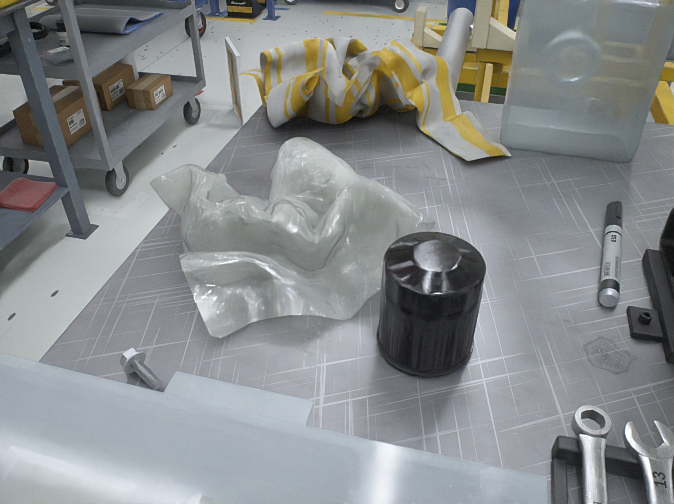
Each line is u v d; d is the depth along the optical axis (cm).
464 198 56.7
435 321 35.9
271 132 68.0
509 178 59.7
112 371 39.5
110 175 215.3
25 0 156.2
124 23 217.9
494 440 35.2
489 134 67.6
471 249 37.9
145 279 47.2
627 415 36.5
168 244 50.9
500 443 35.1
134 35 219.4
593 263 48.8
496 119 70.8
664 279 45.2
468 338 38.3
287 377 39.2
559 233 52.2
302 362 40.2
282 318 43.7
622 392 38.0
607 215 52.7
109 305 44.7
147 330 42.6
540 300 45.2
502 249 50.3
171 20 229.3
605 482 30.5
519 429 35.8
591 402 37.4
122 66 253.1
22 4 153.7
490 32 109.4
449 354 38.0
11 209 180.6
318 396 37.9
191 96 255.9
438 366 38.5
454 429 35.9
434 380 39.0
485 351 41.0
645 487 32.5
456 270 35.8
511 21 268.9
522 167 61.5
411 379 39.0
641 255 49.6
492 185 58.6
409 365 38.9
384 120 70.5
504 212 54.8
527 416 36.6
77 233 203.4
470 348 40.0
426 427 36.0
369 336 42.2
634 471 32.6
